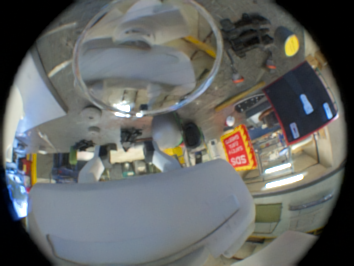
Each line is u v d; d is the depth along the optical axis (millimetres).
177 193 59
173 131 240
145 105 76
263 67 130
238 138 624
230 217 51
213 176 78
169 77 56
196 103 284
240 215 51
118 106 67
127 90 57
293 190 945
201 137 382
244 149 581
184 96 77
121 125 303
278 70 129
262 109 320
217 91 239
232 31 64
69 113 155
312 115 78
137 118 292
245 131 579
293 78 106
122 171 5356
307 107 91
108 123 268
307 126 102
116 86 50
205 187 68
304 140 1122
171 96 74
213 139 807
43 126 119
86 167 58
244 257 1191
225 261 1427
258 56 111
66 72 69
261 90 235
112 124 281
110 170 5164
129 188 53
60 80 72
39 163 446
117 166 5813
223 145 792
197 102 280
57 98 91
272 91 195
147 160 102
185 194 60
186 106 290
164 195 56
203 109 326
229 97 273
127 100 65
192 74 57
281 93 167
